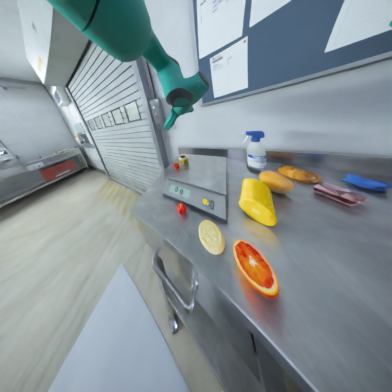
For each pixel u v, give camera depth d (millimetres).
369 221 337
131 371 219
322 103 468
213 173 522
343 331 221
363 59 399
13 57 2078
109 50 168
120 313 263
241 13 493
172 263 398
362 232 318
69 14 131
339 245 298
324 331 220
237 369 488
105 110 1481
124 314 261
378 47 385
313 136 507
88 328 264
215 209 382
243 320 239
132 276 907
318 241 305
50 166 2785
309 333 219
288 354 208
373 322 228
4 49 1913
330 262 276
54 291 994
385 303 241
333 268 270
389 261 280
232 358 500
